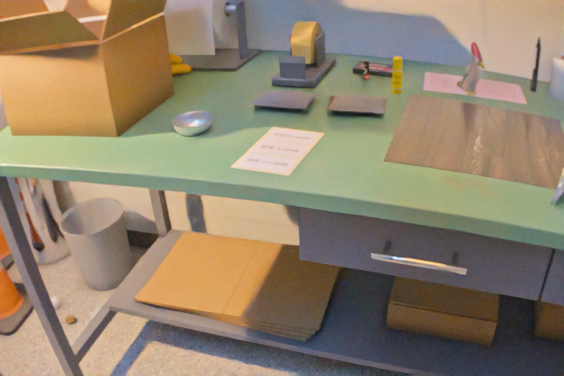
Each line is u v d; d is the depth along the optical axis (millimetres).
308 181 838
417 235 848
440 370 1390
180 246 1804
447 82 1192
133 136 1016
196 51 1279
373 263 911
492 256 826
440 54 1351
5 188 1122
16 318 1859
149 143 983
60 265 2132
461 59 1340
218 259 1740
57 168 941
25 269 1251
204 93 1176
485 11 1227
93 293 1985
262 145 941
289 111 1062
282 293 1601
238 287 1630
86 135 1037
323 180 839
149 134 1016
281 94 1061
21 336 1816
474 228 761
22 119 1059
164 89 1140
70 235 1799
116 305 1639
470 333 1438
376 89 1151
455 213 758
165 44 1096
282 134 974
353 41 1406
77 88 966
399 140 941
